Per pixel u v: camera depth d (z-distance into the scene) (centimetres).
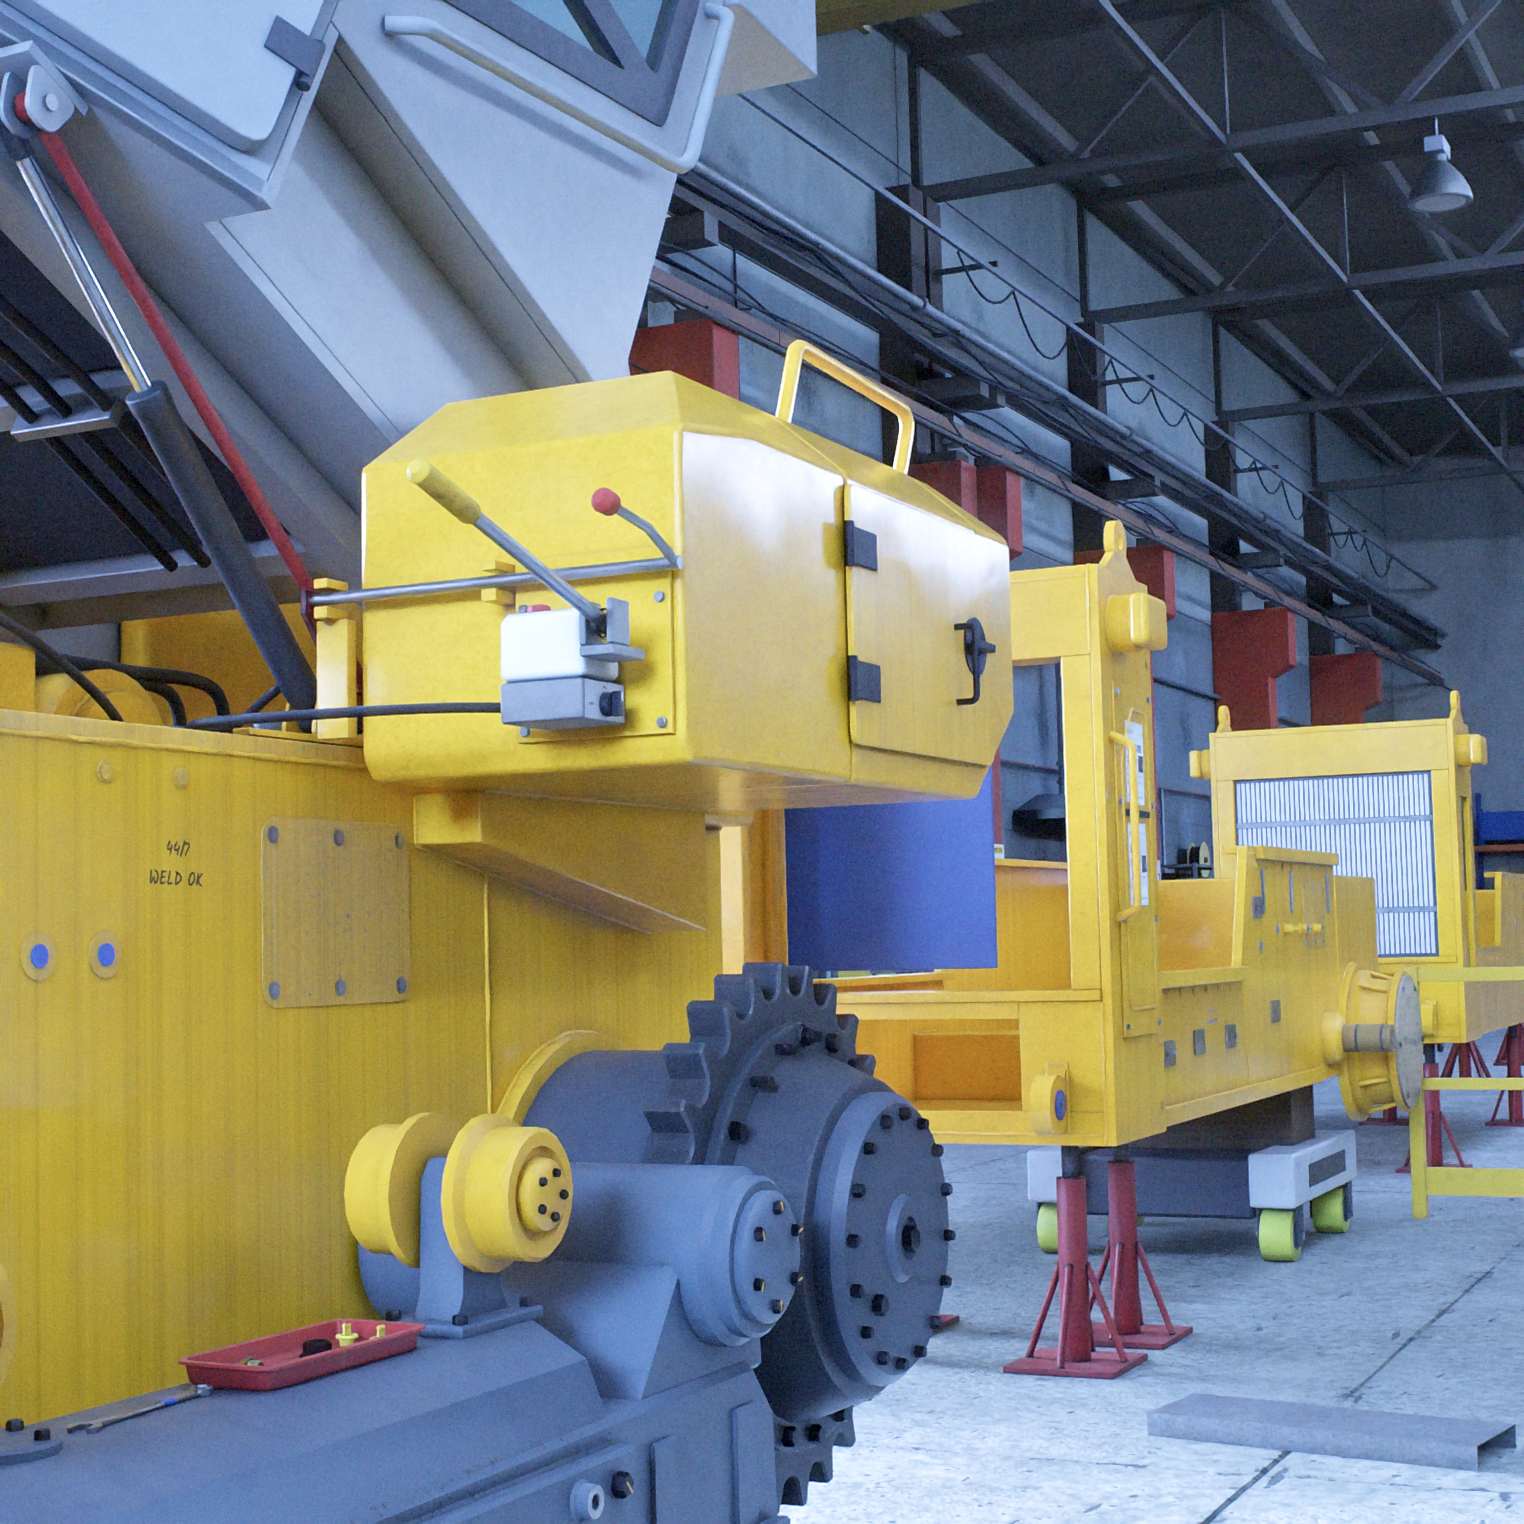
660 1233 318.4
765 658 335.4
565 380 391.4
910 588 382.9
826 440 388.6
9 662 303.2
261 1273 320.7
